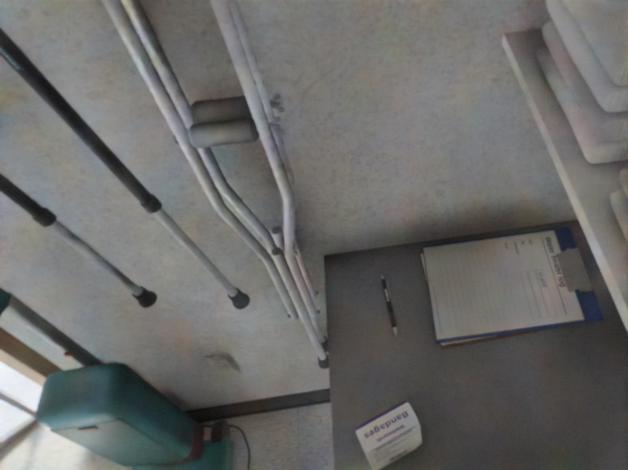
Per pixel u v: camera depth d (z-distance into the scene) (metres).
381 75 0.818
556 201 1.138
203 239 1.064
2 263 1.031
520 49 0.710
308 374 1.650
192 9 0.694
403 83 0.836
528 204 1.131
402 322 0.996
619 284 0.480
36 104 0.770
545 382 0.915
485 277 1.036
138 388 1.277
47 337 1.117
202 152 0.826
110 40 0.711
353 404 0.903
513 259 1.056
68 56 0.719
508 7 0.759
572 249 1.045
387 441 0.759
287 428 1.784
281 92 0.816
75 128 0.717
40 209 0.837
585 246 1.088
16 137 0.809
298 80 0.803
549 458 0.839
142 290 1.052
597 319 0.963
